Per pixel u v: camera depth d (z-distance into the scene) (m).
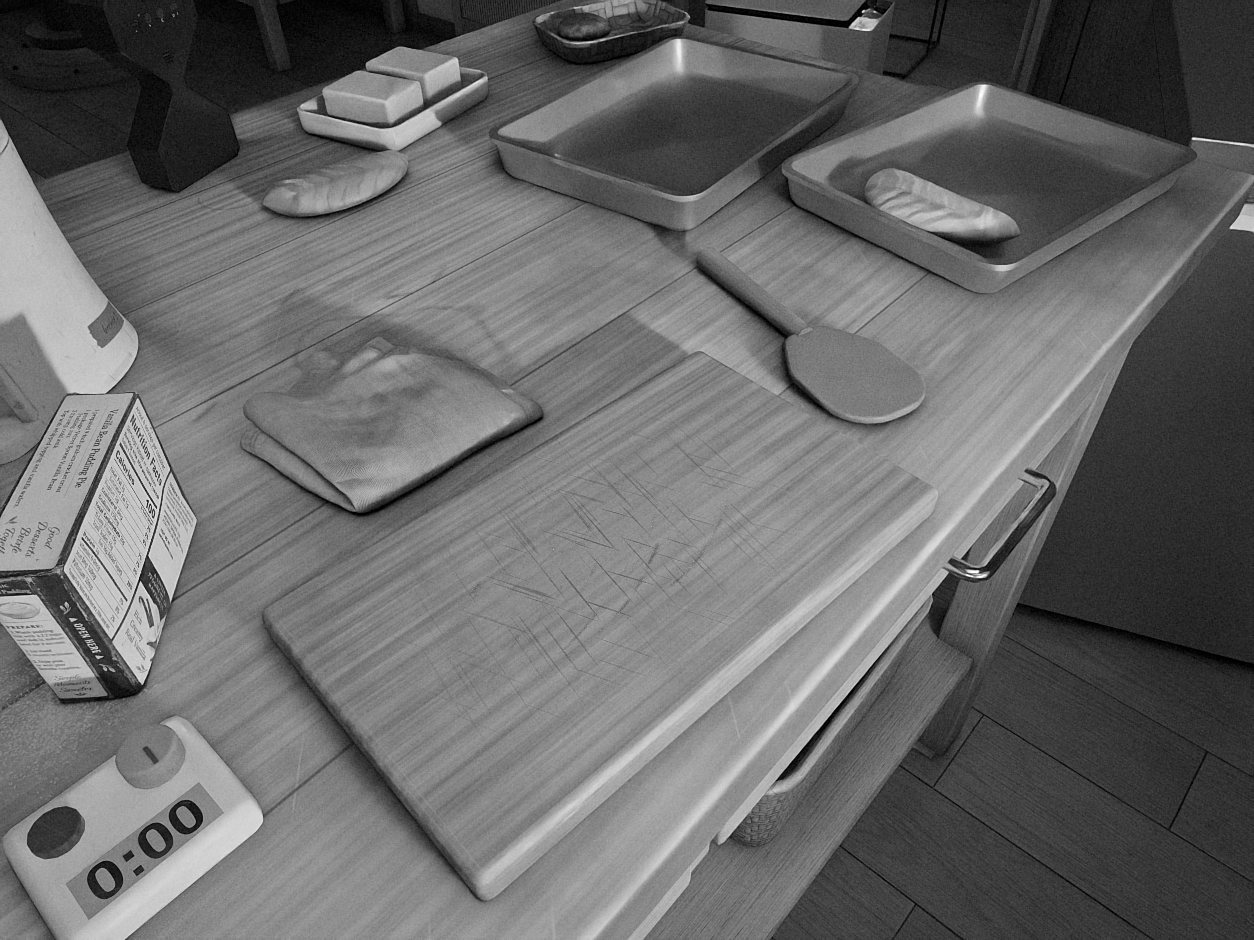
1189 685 1.381
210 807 0.346
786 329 0.585
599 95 0.839
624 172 0.765
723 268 0.629
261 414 0.502
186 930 0.332
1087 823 1.228
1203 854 1.195
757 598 0.413
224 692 0.405
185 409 0.551
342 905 0.337
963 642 1.144
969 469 0.500
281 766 0.379
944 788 1.268
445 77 0.863
